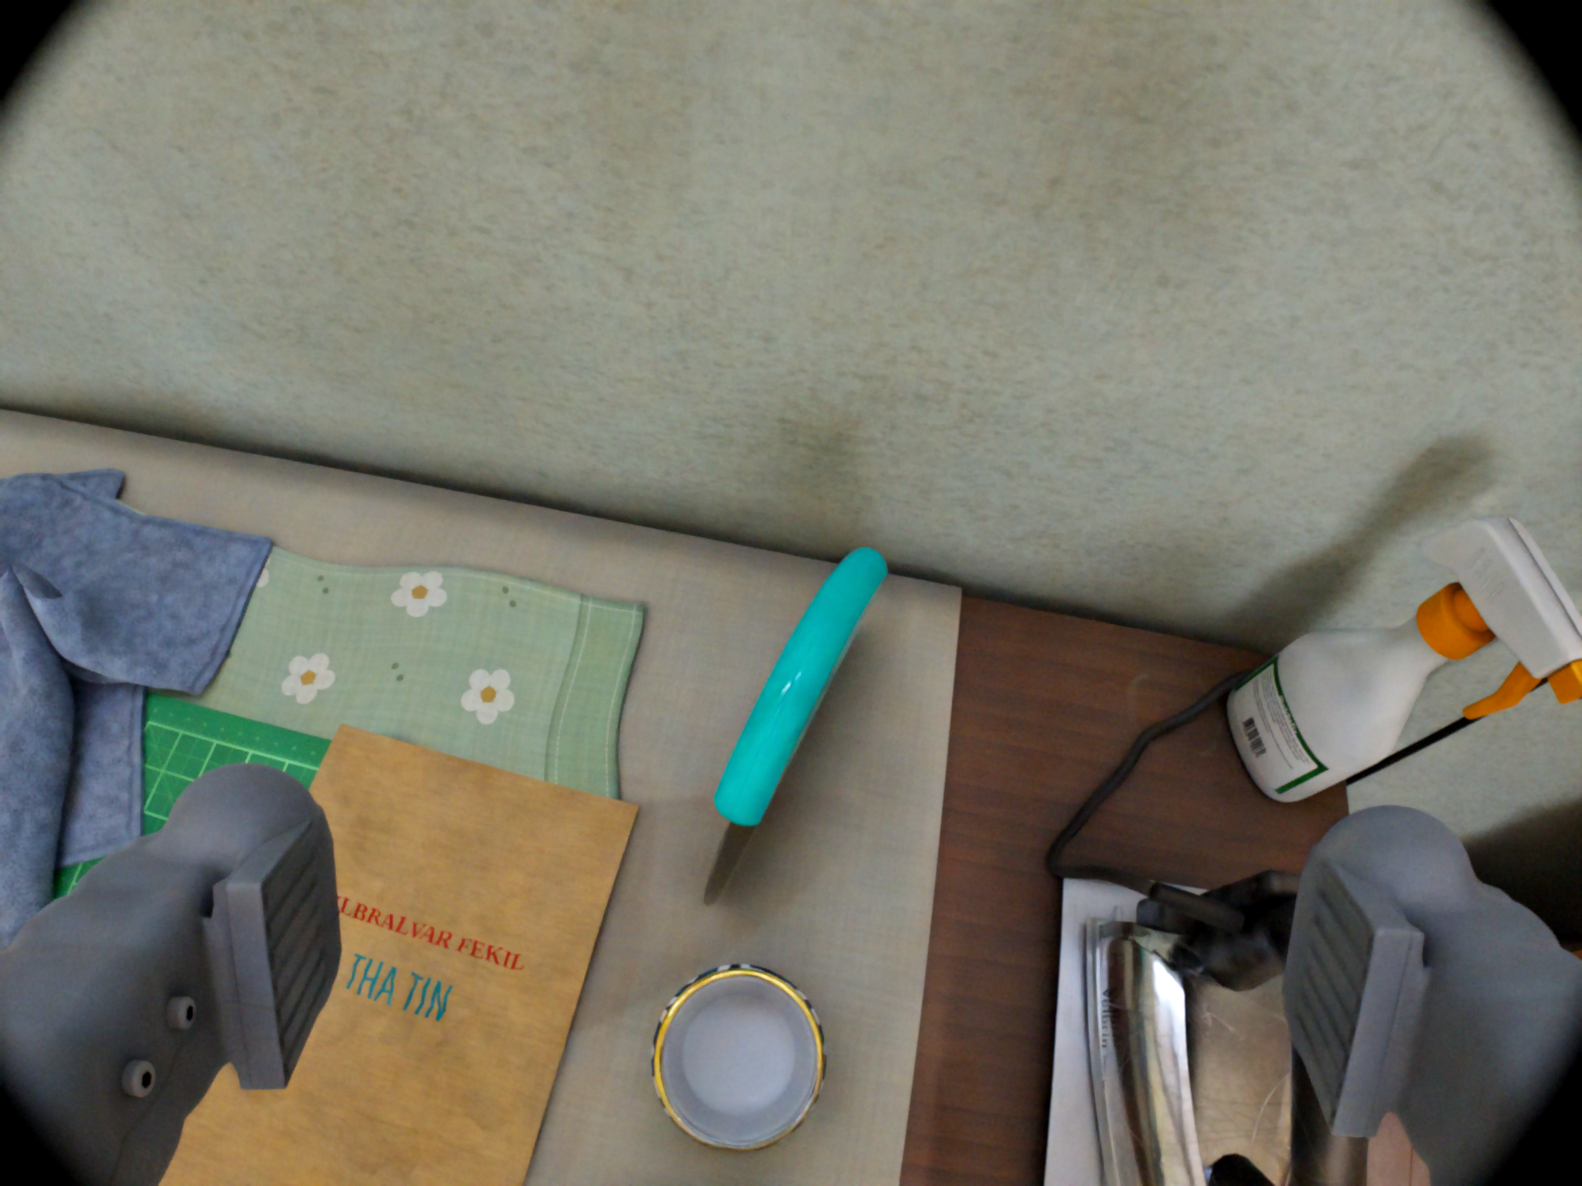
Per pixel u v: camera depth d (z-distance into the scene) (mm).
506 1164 361
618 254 371
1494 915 117
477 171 344
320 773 446
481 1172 359
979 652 525
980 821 471
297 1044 128
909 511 498
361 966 399
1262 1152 325
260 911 119
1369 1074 113
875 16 261
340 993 391
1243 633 542
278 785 145
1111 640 534
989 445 434
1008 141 290
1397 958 111
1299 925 144
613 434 489
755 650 505
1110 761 493
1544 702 537
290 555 519
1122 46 252
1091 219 310
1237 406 375
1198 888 456
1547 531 393
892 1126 385
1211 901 343
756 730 332
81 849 410
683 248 362
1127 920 432
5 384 567
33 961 92
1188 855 466
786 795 462
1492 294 290
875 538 531
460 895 421
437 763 454
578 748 467
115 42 300
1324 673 421
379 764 451
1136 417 396
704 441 478
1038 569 525
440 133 329
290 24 291
